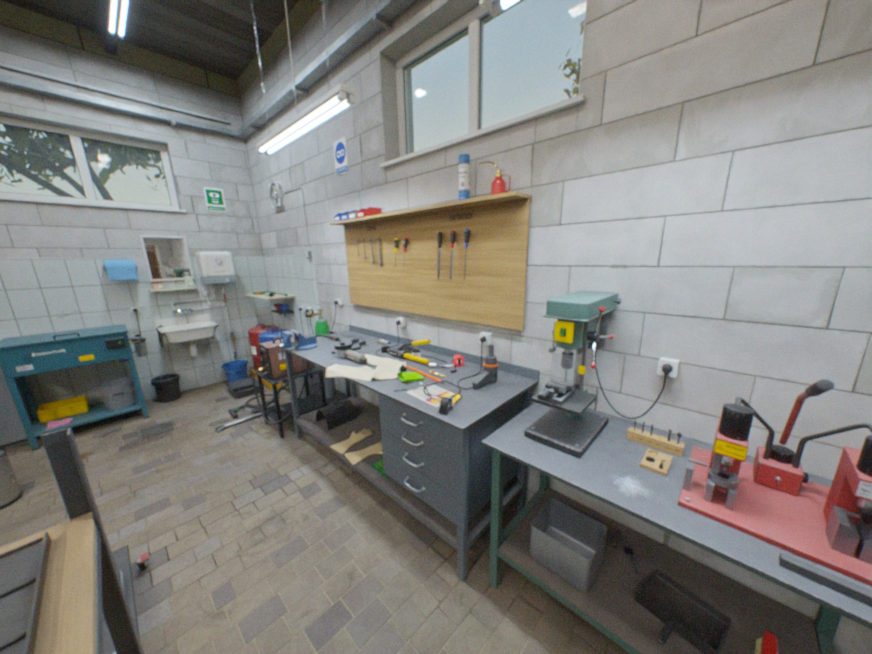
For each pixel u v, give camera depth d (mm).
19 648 456
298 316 3950
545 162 1568
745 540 882
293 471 2425
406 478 1751
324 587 1572
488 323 1939
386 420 1806
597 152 1407
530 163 1619
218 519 1997
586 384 1636
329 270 3213
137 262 3488
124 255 3409
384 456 1896
